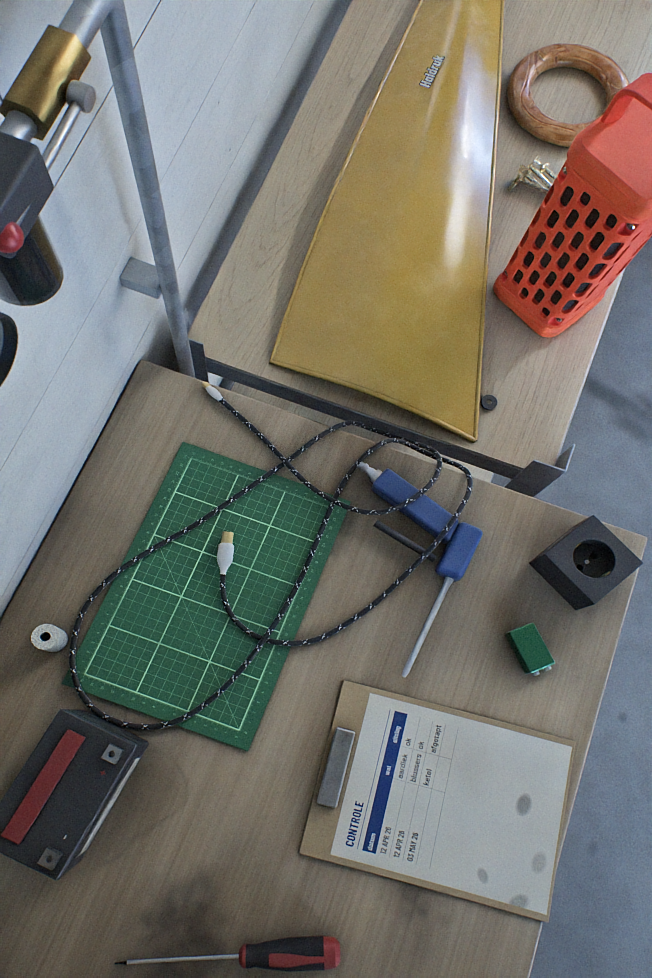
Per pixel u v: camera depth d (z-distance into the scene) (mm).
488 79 976
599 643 797
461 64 965
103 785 653
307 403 918
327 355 886
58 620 770
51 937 697
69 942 697
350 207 915
